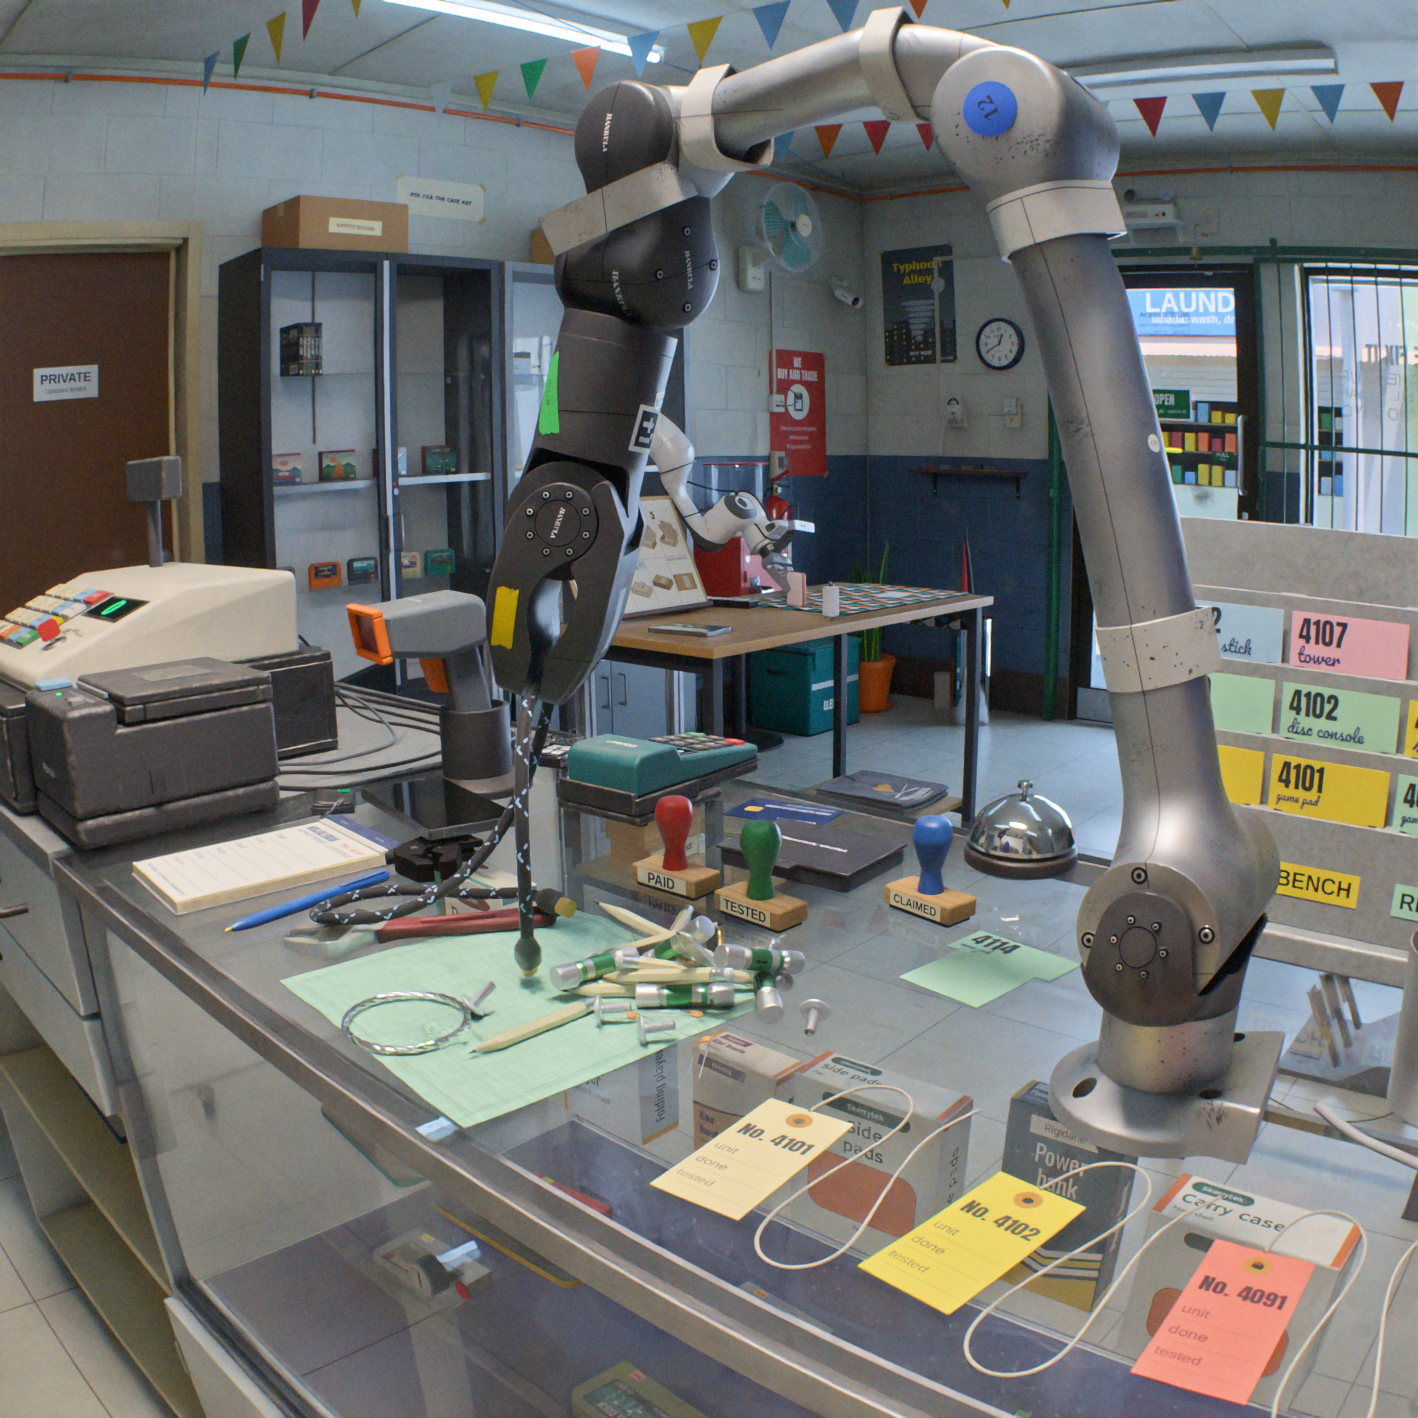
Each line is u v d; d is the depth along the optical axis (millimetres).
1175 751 473
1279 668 668
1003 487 5490
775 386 5388
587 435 635
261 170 3436
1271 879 502
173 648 1090
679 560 3203
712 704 2694
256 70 3303
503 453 3990
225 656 1133
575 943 733
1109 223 457
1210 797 474
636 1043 603
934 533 5799
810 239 5457
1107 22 3019
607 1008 622
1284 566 677
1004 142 451
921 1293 397
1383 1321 333
